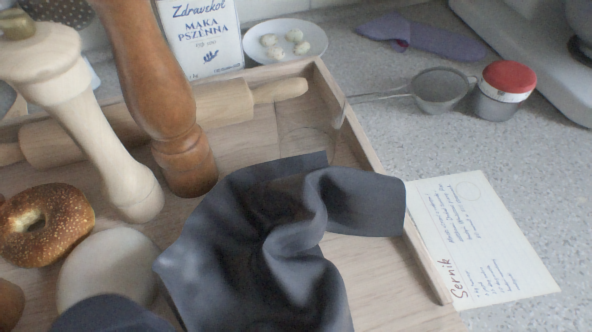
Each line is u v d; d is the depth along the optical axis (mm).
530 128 448
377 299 309
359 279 320
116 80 538
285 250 307
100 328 163
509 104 430
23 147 372
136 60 248
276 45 569
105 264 304
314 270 296
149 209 351
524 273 331
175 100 279
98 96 516
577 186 391
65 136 379
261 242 286
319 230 298
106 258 308
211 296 299
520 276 330
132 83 260
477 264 338
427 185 397
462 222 367
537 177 400
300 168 360
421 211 377
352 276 322
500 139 438
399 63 541
